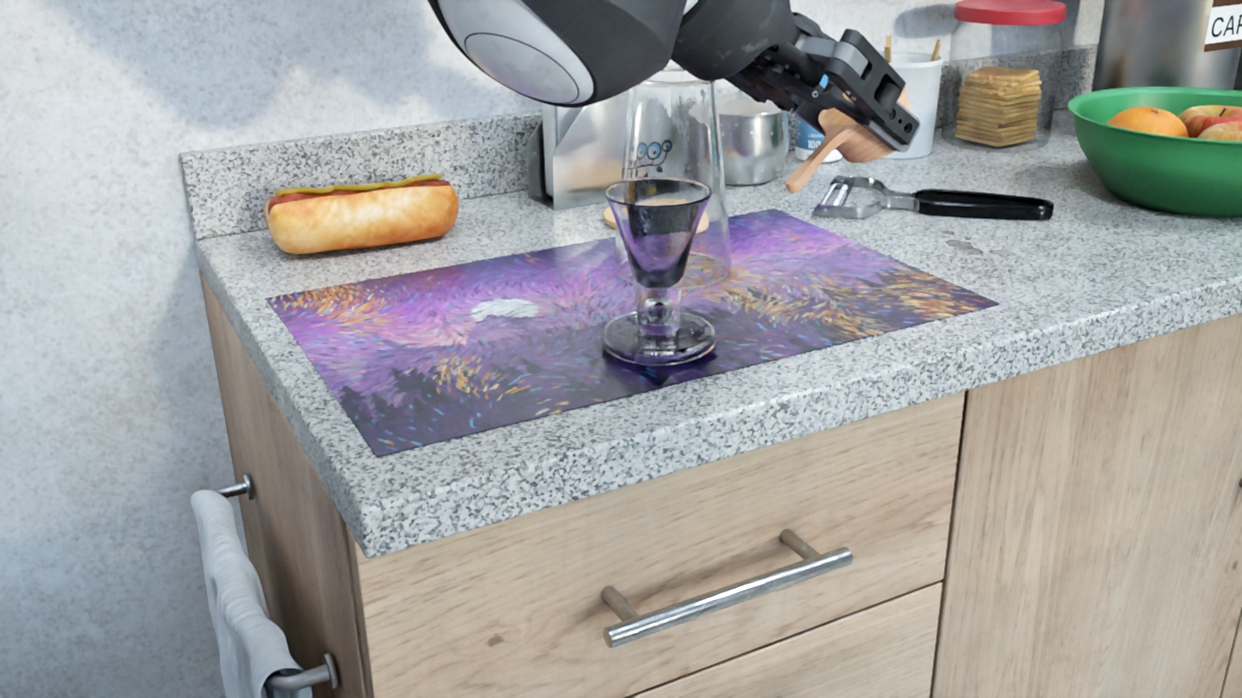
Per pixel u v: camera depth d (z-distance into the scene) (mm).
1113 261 850
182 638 1073
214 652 1094
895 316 754
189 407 999
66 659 1026
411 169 999
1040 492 841
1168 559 957
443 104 1011
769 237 914
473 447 597
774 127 1034
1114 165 953
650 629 640
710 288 808
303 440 649
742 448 644
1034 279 817
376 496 552
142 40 880
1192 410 897
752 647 751
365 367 692
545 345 718
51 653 1018
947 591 830
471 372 682
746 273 836
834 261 858
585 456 594
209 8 894
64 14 849
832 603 774
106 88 880
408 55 981
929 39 1244
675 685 729
